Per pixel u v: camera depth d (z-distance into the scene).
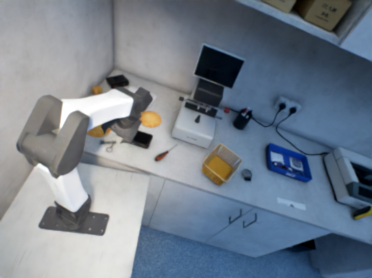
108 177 0.759
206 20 0.930
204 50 0.773
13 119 0.605
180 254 1.499
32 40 0.577
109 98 0.459
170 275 1.397
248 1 0.597
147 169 0.844
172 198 1.025
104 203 0.696
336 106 1.129
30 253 0.554
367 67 0.945
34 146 0.340
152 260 1.422
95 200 0.694
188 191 0.936
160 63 1.139
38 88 0.664
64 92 0.811
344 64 0.956
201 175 0.904
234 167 0.990
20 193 0.639
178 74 1.170
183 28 0.976
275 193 0.963
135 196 0.744
